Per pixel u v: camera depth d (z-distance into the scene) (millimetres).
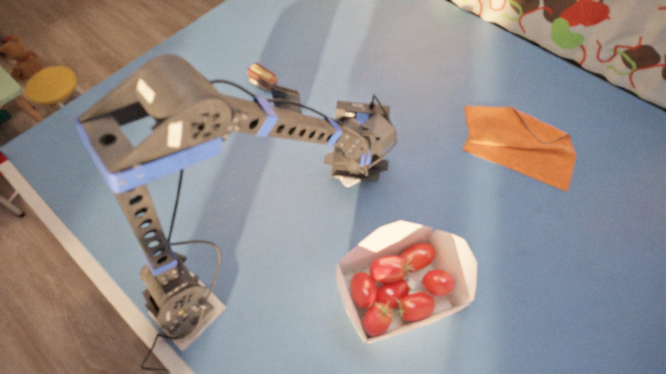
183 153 398
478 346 773
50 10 2444
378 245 774
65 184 953
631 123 1043
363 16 1253
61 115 1058
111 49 2271
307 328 790
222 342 778
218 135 418
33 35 2332
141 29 2355
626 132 1029
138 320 801
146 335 787
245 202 929
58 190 945
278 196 937
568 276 842
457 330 788
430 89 1102
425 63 1151
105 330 1515
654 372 749
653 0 925
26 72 2084
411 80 1119
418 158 989
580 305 812
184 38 1205
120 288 831
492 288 829
